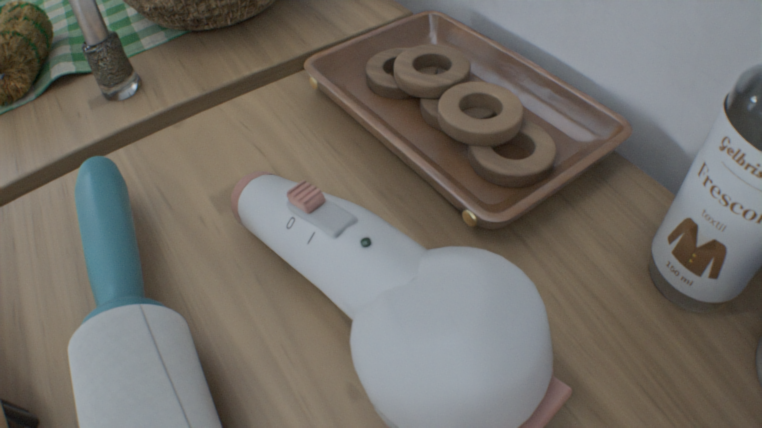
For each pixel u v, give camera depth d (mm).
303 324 212
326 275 165
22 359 204
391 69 321
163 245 244
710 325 198
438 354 129
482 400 127
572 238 233
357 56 321
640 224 236
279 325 212
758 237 159
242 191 226
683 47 221
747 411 172
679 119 242
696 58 217
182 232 249
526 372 130
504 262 152
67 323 216
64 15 440
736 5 188
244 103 317
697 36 211
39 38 349
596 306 209
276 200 200
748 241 161
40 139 311
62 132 313
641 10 231
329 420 184
